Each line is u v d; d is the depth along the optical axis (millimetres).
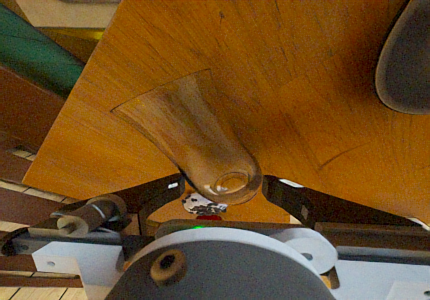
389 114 128
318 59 99
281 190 107
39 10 250
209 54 99
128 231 58
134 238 56
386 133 144
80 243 53
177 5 82
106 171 212
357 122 136
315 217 61
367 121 134
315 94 117
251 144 161
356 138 150
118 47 98
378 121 134
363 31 88
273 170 197
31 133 505
